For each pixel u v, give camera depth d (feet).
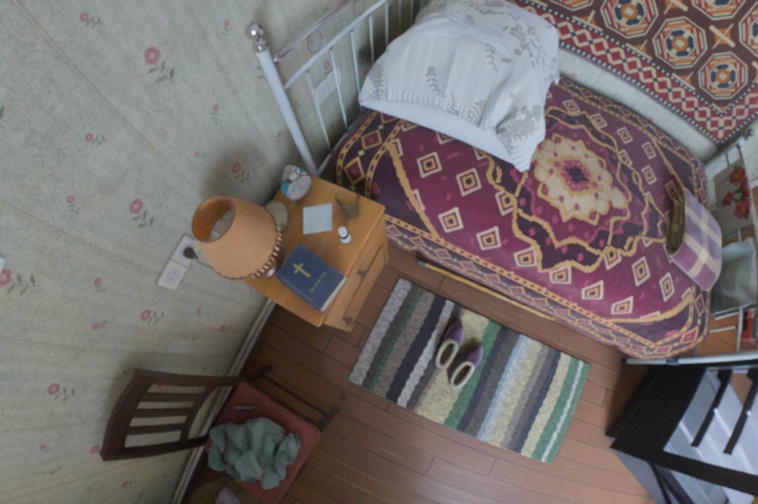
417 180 3.240
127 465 2.167
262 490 2.723
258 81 2.350
